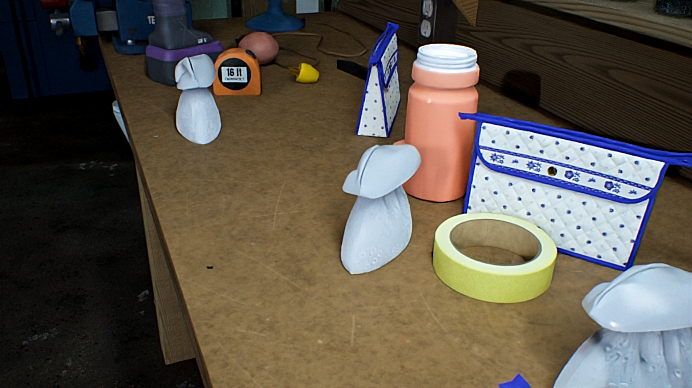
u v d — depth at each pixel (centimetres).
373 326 49.3
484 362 46.0
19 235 231.1
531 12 95.4
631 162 54.3
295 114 92.2
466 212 63.7
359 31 141.8
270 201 67.7
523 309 51.7
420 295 53.1
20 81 350.9
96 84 367.5
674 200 69.9
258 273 55.5
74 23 117.4
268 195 68.9
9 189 263.8
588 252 58.1
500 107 97.0
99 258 218.7
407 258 58.2
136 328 185.8
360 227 55.4
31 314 190.5
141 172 77.7
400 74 111.9
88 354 175.4
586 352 41.2
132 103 95.0
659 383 40.3
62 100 365.9
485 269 51.6
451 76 62.0
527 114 94.4
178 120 83.8
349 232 56.2
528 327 49.6
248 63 97.0
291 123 88.9
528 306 52.1
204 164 75.9
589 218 57.4
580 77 88.1
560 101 92.6
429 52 66.7
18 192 261.6
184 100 83.3
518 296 52.1
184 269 55.8
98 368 170.6
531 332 49.1
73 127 328.3
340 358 46.0
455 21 114.3
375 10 143.9
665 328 37.8
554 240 59.4
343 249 56.8
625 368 39.9
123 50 119.4
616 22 67.8
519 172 59.8
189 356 174.0
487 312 51.2
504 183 60.8
